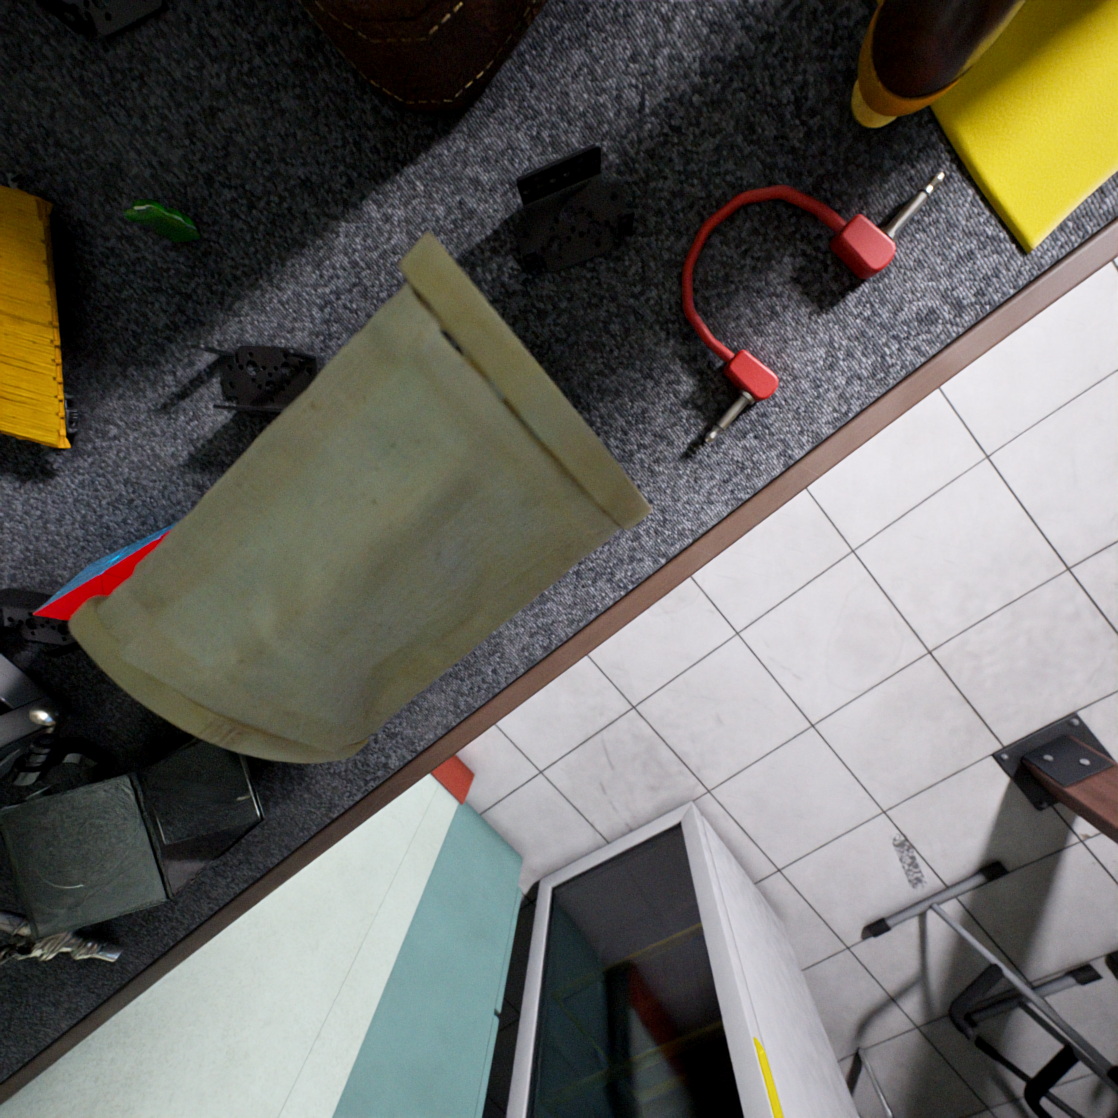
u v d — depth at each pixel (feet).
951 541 3.429
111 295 0.935
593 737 4.047
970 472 3.309
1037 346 3.101
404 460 0.447
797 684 3.787
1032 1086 3.792
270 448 0.452
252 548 0.476
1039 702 3.664
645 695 3.915
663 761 4.050
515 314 0.884
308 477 0.455
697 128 0.793
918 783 3.910
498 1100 5.198
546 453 0.454
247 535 0.475
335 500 0.457
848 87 0.767
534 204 0.832
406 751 1.134
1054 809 3.871
